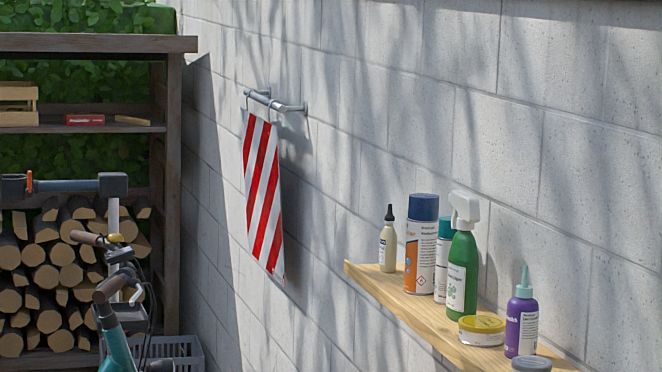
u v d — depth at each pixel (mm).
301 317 3648
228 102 4616
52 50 4818
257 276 4204
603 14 1876
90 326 5312
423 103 2629
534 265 2125
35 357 5246
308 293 3566
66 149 5699
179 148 5149
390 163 2844
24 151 5599
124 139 5720
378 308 2951
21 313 5230
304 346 3622
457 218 2199
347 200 3176
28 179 3432
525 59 2142
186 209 5572
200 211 5231
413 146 2694
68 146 5700
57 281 5231
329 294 3355
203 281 5196
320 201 3423
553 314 2059
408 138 2724
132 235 5266
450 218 2315
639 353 1794
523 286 2002
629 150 1810
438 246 2319
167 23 5731
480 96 2335
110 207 3592
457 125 2448
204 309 5187
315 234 3480
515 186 2192
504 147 2234
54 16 5520
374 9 2933
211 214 4991
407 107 2726
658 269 1740
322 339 3432
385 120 2872
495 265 2283
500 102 2247
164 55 5396
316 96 3441
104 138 5692
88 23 5545
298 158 3644
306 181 3562
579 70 1953
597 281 1911
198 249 5296
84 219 5331
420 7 2635
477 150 2354
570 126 1987
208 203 5049
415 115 2678
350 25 3121
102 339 5114
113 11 5648
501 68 2240
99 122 5118
